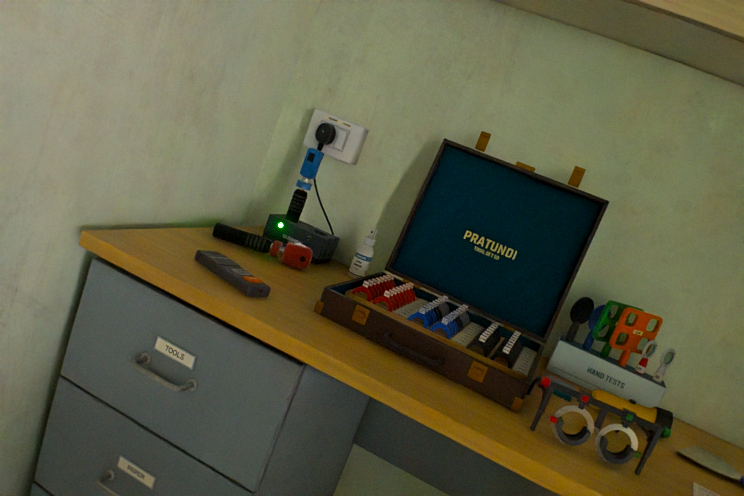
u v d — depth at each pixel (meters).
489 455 0.801
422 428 1.379
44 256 0.994
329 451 1.268
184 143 1.203
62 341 1.113
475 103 1.337
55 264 1.024
